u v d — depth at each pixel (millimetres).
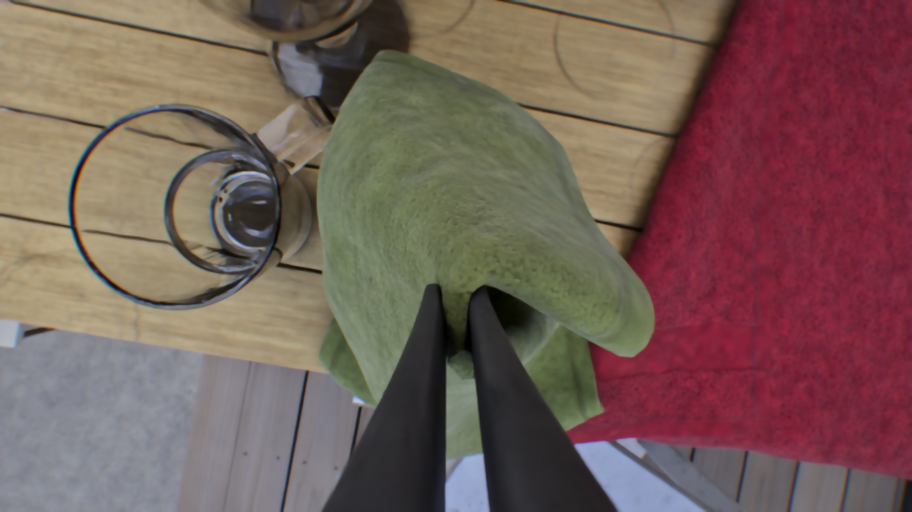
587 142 292
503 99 183
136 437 1007
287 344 283
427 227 107
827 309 297
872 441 299
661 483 443
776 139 293
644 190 294
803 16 293
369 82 162
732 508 646
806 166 295
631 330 103
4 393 990
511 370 61
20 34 271
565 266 97
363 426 1025
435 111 156
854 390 300
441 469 54
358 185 135
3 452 992
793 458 303
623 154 293
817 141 295
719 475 1074
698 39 295
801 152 295
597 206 293
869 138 297
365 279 143
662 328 282
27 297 274
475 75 287
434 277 101
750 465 1078
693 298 286
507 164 147
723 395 290
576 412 266
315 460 1020
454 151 138
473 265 89
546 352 287
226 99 279
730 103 277
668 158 295
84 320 276
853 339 300
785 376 297
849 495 1093
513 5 288
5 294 273
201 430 1011
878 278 300
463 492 432
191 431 1012
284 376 1013
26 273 274
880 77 297
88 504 1003
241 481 1011
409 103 155
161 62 276
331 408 1020
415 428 51
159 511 1012
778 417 295
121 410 1004
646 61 293
